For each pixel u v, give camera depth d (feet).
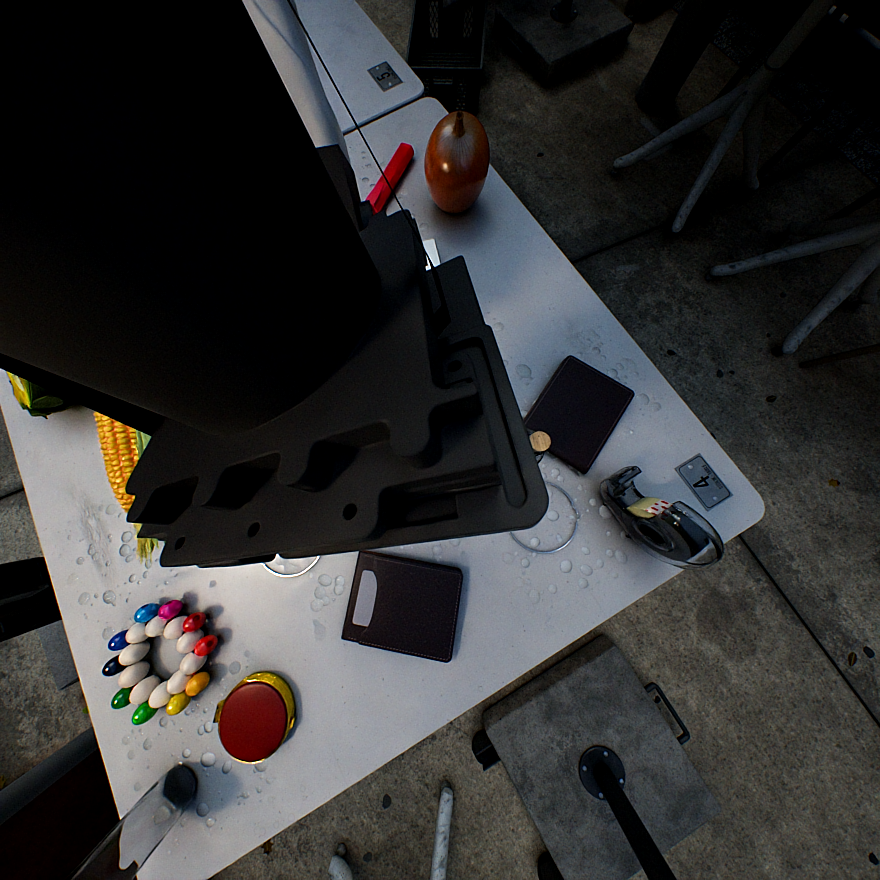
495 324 0.962
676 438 0.870
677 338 3.494
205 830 0.725
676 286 3.626
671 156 4.007
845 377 3.331
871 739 2.678
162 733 0.768
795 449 3.198
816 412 3.267
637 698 2.573
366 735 0.752
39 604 1.815
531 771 2.499
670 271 3.669
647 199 3.887
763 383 3.352
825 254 3.638
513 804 2.680
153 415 0.199
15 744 2.918
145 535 0.164
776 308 3.523
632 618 2.937
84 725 2.928
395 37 4.639
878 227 2.654
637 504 0.720
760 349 3.431
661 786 2.447
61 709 2.964
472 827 2.658
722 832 2.587
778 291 3.565
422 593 0.780
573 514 0.839
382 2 4.805
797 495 3.106
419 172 1.094
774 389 3.334
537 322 0.958
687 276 3.648
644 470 0.855
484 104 4.305
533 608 0.795
